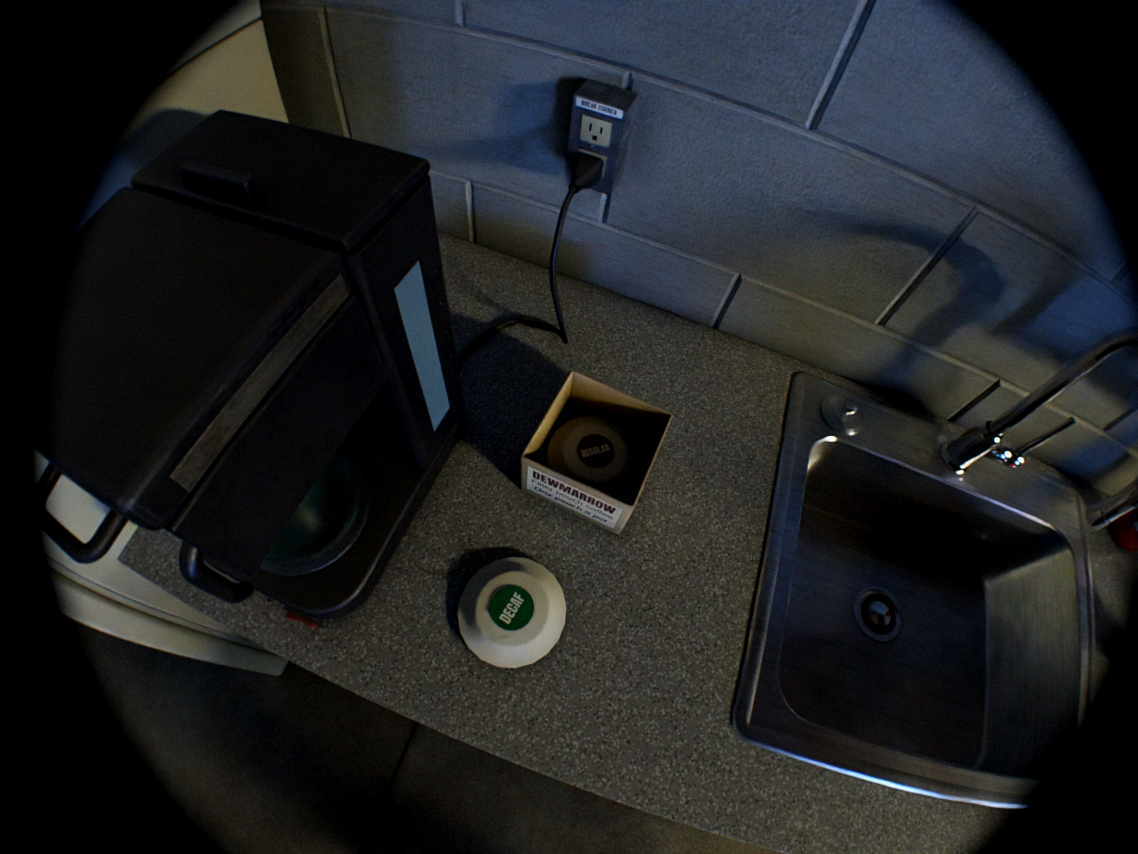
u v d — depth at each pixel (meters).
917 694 0.682
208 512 0.231
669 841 1.136
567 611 0.517
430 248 0.359
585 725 0.466
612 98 0.496
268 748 1.105
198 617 0.797
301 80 0.616
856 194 0.522
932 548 0.799
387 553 0.493
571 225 0.690
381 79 0.588
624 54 0.484
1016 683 0.650
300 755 1.112
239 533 0.261
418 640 0.482
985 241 0.504
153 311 0.227
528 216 0.701
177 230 0.256
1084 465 0.694
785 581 0.565
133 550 0.474
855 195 0.523
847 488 0.754
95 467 0.184
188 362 0.216
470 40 0.517
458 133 0.624
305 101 0.645
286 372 0.260
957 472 0.679
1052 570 0.670
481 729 0.451
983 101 0.396
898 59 0.401
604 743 0.460
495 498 0.568
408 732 1.181
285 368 0.254
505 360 0.667
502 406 0.631
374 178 0.298
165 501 0.201
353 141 0.316
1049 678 0.596
